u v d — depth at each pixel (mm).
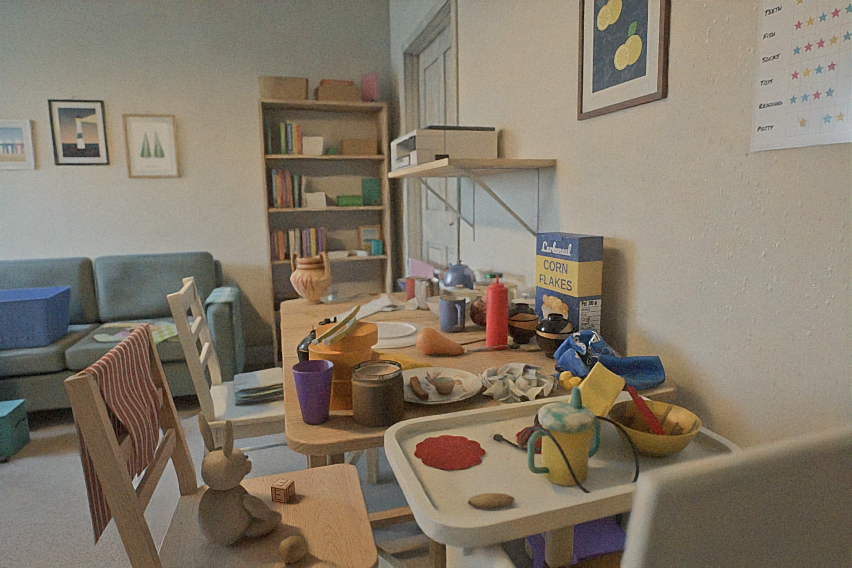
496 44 1906
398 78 3394
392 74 3553
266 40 3325
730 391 985
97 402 803
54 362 2490
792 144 828
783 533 354
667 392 1024
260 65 3337
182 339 1531
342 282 3676
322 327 1010
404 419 913
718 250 993
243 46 3291
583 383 754
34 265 2873
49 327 2550
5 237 3059
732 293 968
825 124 774
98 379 827
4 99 2956
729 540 335
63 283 2923
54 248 3145
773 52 848
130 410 937
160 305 3090
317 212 3554
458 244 2358
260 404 1726
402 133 3379
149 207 3269
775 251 876
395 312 1777
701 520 319
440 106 2847
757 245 909
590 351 1134
